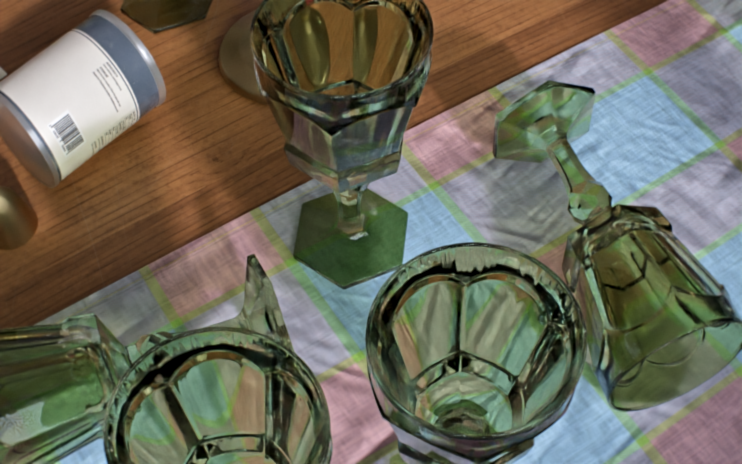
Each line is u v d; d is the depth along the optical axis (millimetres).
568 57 713
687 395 580
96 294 622
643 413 575
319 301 617
